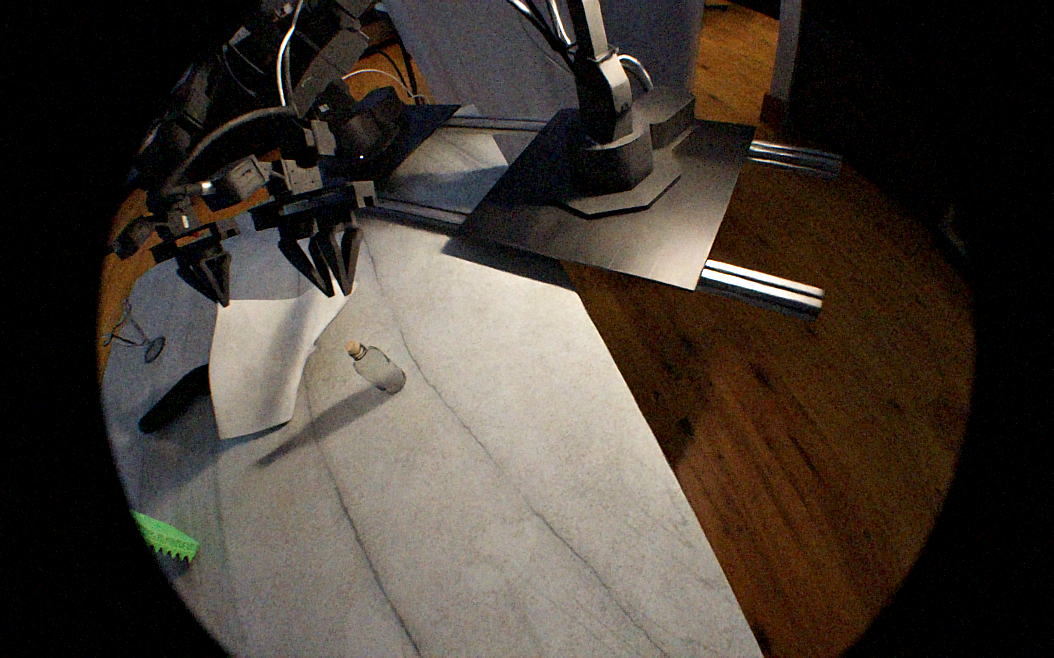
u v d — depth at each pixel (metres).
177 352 0.694
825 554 0.950
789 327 1.335
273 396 0.524
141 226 0.372
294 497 0.465
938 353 1.139
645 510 0.373
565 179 0.610
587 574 0.353
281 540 0.436
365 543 0.415
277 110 0.307
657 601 0.328
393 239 0.705
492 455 0.439
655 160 0.588
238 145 3.306
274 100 0.327
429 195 0.757
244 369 0.546
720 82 2.319
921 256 1.347
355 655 0.351
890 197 1.537
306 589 0.398
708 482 1.133
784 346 1.303
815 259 1.459
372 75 3.964
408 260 0.662
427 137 0.831
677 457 1.194
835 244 1.474
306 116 0.378
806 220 1.573
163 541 0.391
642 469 0.394
